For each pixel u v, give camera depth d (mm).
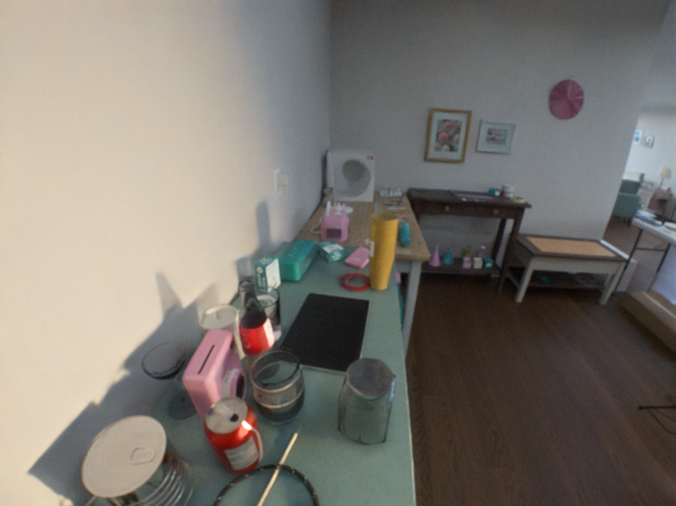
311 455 362
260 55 766
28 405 221
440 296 2140
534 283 2041
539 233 2223
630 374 1314
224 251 672
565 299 2078
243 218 765
